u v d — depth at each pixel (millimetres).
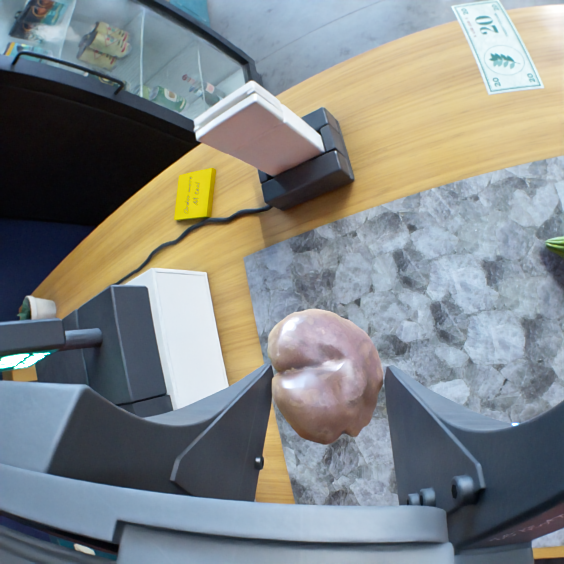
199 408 89
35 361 346
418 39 302
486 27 258
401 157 346
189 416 80
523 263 301
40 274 1099
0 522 837
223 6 1473
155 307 422
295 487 477
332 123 345
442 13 957
